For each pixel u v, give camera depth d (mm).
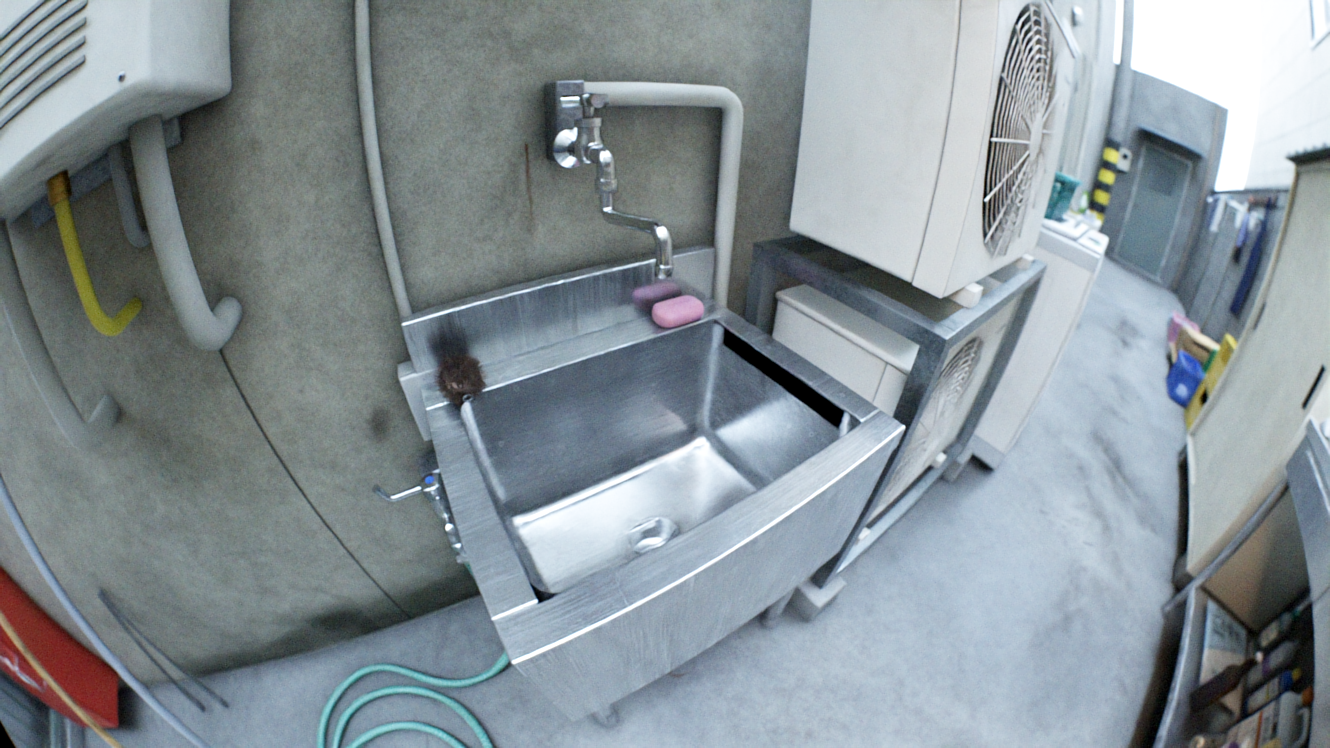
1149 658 537
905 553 1033
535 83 485
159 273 274
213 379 374
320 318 456
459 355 570
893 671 752
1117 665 573
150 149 167
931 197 495
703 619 452
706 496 763
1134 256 4274
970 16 344
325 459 536
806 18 648
